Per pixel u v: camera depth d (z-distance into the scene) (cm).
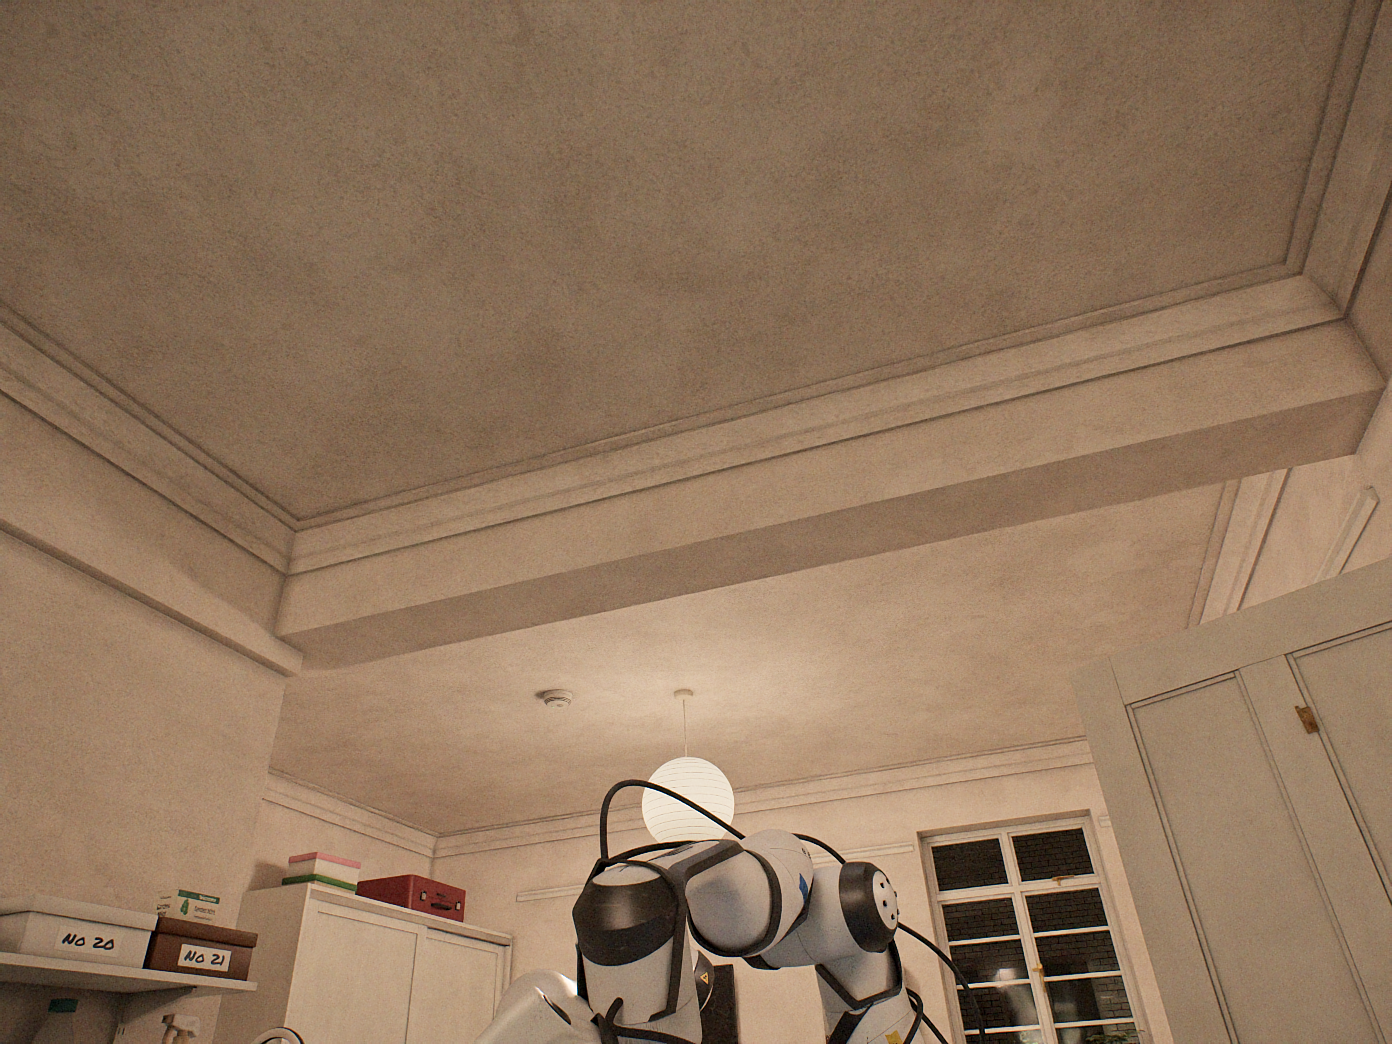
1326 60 164.4
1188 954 180.5
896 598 335.2
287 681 368.7
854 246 194.8
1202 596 345.2
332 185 175.3
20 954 164.5
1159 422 207.1
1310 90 169.3
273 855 457.5
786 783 522.1
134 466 230.0
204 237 183.9
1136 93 167.9
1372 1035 157.2
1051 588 335.1
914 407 229.8
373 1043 411.9
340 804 504.9
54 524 207.1
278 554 272.7
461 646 349.9
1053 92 166.9
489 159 172.4
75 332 203.6
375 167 172.5
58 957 171.8
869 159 176.8
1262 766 183.0
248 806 248.4
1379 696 172.6
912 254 197.5
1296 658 185.0
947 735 468.9
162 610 233.8
